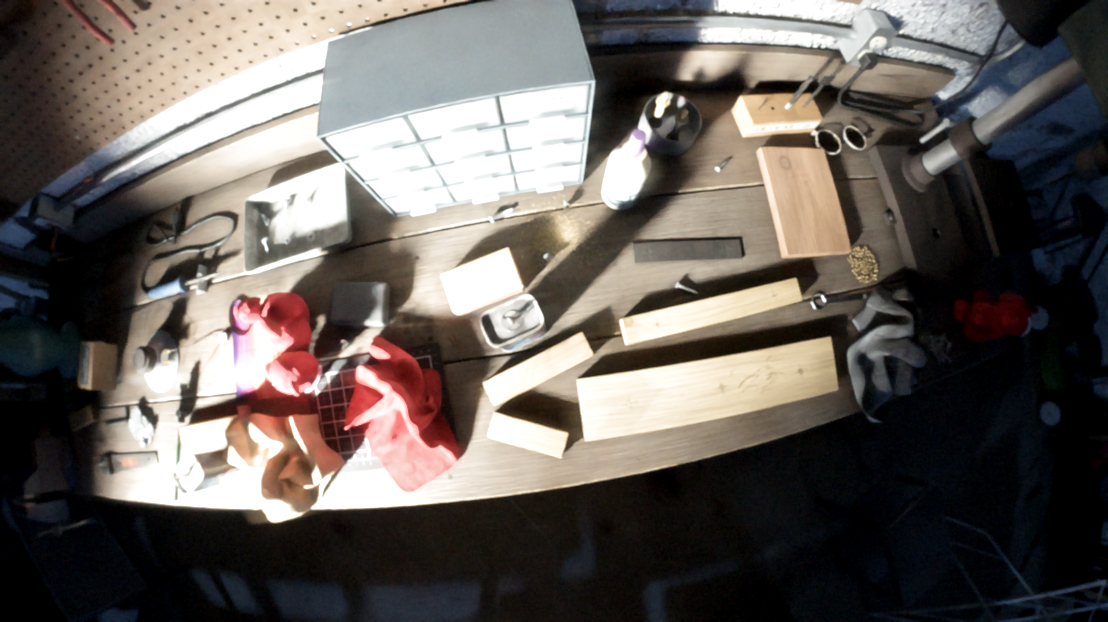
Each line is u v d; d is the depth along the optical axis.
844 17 0.500
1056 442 1.377
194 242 0.624
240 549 1.340
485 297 0.576
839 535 1.359
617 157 0.516
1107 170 0.232
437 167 0.507
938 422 1.427
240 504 0.548
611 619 1.321
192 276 0.613
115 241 0.629
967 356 0.588
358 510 1.388
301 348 0.543
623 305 0.604
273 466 0.510
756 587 1.332
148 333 0.595
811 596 1.315
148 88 0.356
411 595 1.333
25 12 0.150
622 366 0.590
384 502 0.556
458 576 1.350
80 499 1.008
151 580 1.058
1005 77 0.593
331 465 0.534
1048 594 0.560
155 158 0.528
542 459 0.569
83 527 0.929
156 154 0.483
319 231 0.621
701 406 0.562
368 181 0.503
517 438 0.555
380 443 0.552
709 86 0.665
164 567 1.298
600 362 0.591
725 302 0.586
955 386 1.452
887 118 0.670
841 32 0.505
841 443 1.424
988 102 0.714
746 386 0.566
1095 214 0.622
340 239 0.619
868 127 0.664
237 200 0.637
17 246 0.517
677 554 1.364
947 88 0.679
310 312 0.602
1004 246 0.411
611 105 0.660
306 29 0.387
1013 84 0.613
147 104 0.380
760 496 1.397
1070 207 1.382
